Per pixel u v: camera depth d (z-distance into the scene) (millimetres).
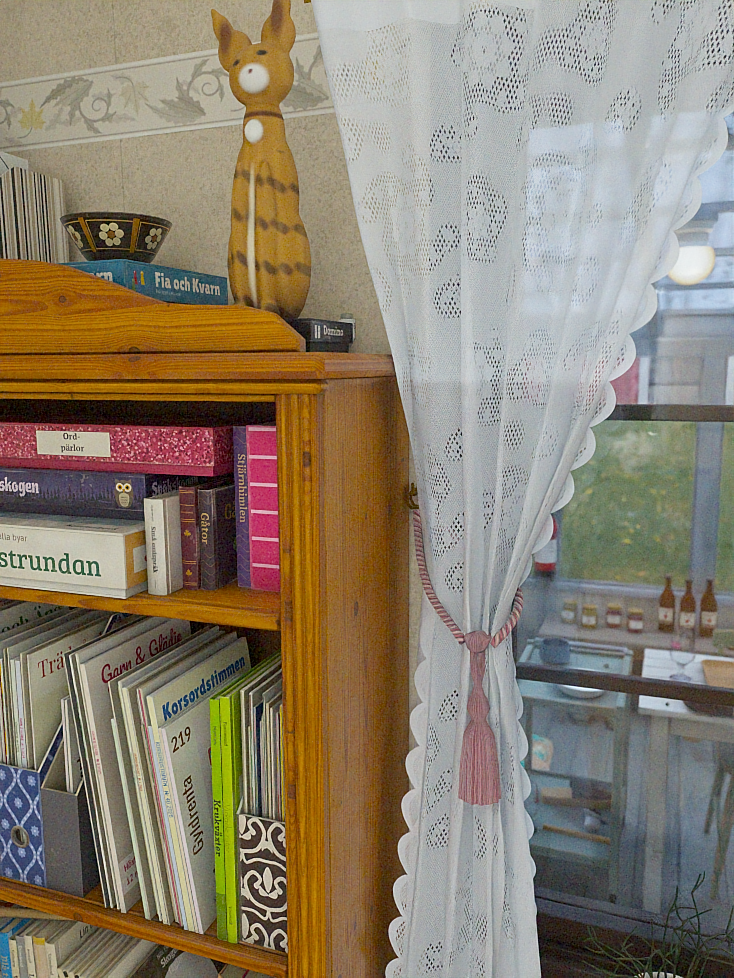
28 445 968
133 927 934
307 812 823
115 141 1131
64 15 1130
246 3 1035
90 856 989
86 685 923
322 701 802
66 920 1043
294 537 780
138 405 1156
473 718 918
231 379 777
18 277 848
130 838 968
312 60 1014
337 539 819
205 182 1091
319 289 1056
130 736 912
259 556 891
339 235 1036
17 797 996
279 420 770
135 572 874
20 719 985
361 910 941
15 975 1031
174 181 1107
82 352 834
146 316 801
